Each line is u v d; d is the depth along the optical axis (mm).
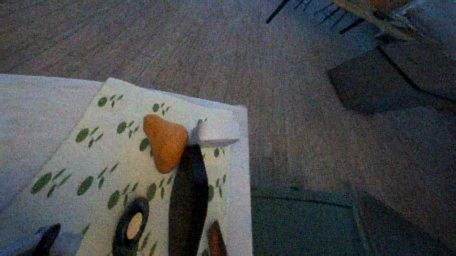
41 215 292
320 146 1256
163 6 1535
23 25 1031
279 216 615
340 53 2306
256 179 966
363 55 1603
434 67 1299
